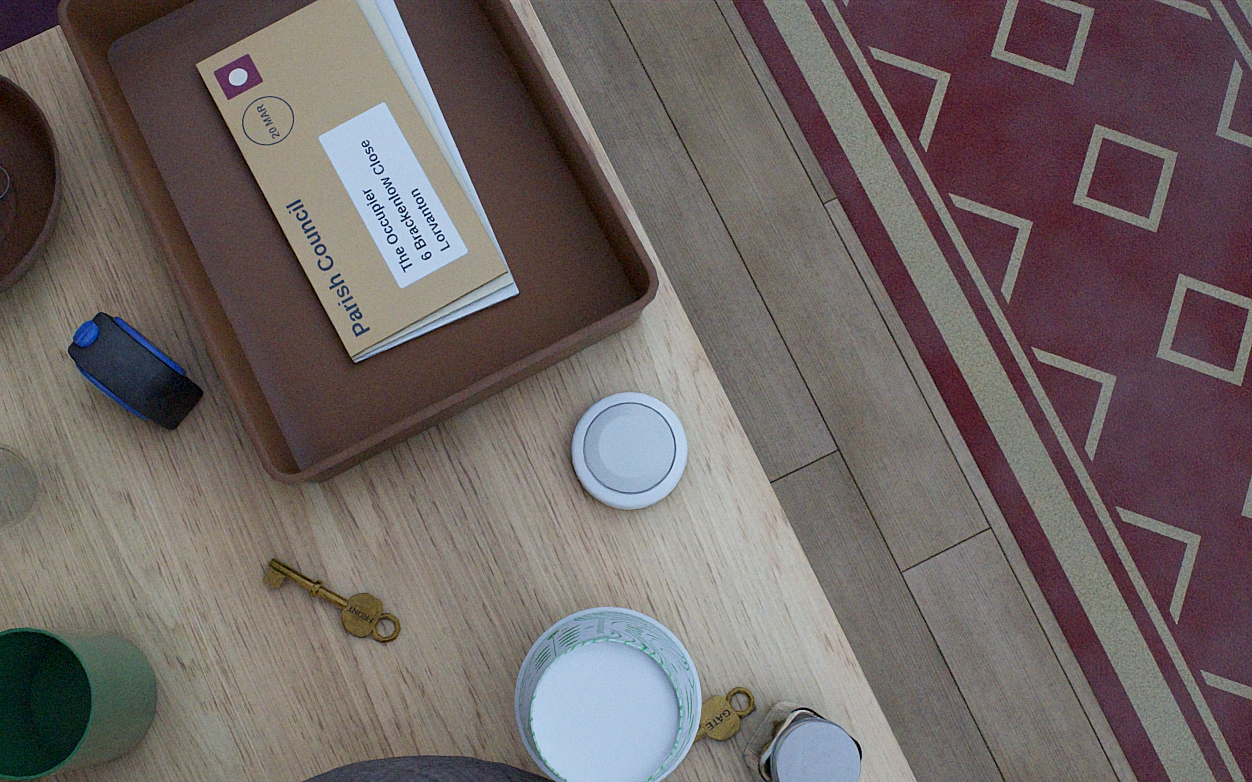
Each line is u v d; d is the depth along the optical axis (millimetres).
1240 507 1602
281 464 765
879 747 781
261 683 787
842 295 1655
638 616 569
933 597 1588
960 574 1593
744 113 1697
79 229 837
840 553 1598
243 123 836
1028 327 1642
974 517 1606
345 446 810
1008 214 1668
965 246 1660
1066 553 1592
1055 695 1568
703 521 805
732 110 1698
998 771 1552
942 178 1676
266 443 756
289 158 832
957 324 1642
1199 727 1555
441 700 785
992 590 1590
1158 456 1613
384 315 814
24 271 790
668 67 1708
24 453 811
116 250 834
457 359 820
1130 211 1669
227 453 811
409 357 820
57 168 786
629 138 1691
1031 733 1560
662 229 1670
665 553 801
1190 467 1611
